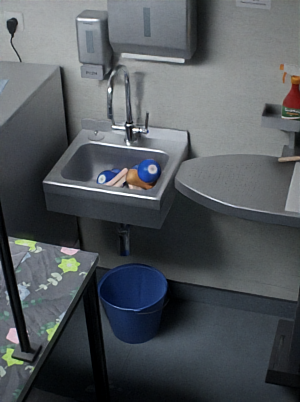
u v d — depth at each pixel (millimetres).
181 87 2525
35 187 2524
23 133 2358
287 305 2980
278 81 2392
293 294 2937
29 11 2525
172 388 2724
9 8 2542
